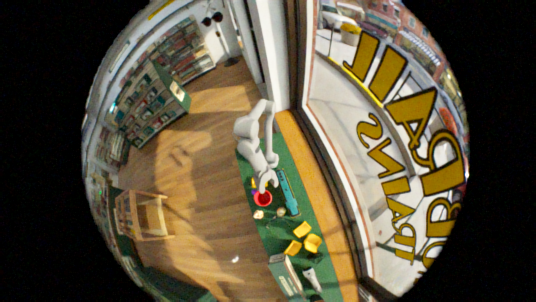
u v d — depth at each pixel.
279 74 0.713
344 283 0.411
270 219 0.739
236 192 1.394
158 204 1.212
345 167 0.841
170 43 1.388
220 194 1.400
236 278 0.901
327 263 0.546
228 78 2.363
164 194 1.455
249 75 2.288
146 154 1.894
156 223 1.005
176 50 1.643
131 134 1.504
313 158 0.871
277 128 1.483
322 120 1.021
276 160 0.779
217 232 1.202
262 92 1.997
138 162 1.860
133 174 1.744
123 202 0.681
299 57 0.578
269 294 0.758
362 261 0.470
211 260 1.021
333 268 0.515
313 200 0.758
